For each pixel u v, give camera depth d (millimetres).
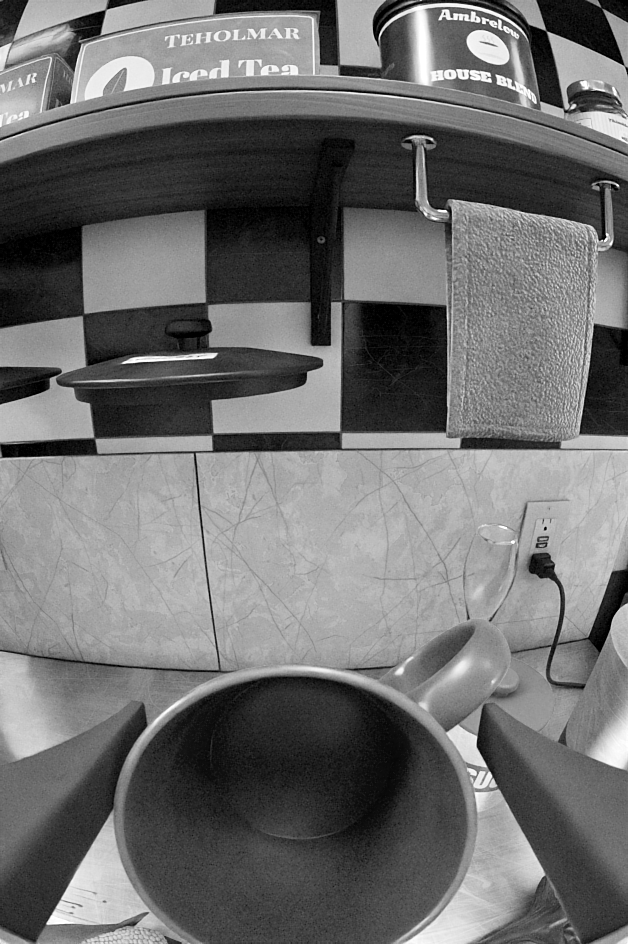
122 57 223
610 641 341
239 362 260
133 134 199
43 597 538
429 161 255
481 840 320
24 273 402
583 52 306
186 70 233
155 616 550
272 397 463
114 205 336
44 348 432
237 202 372
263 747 157
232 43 225
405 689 154
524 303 244
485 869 286
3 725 435
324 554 524
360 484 496
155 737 82
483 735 95
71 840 55
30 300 413
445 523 516
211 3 296
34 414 457
